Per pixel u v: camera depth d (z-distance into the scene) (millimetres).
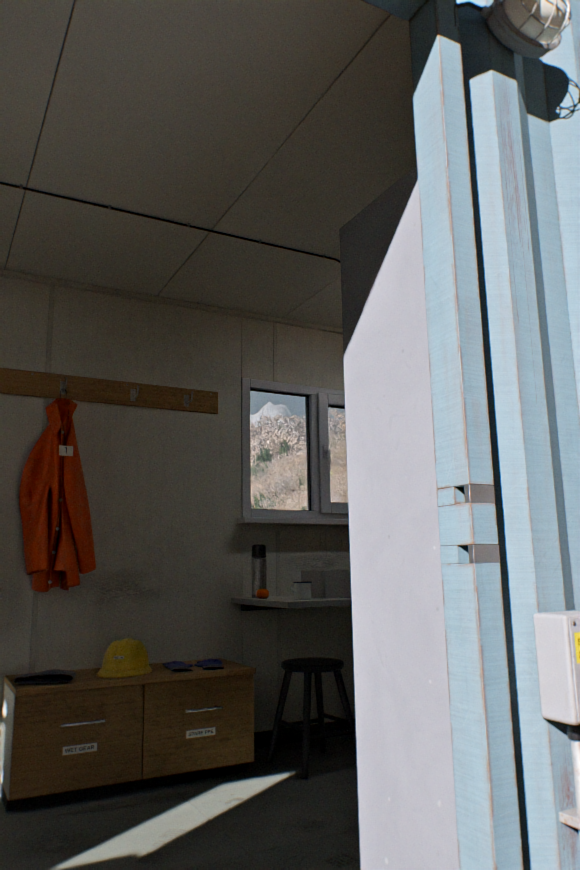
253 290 3495
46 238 2915
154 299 3530
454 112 1347
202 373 3606
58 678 2728
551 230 1502
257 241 2958
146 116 2144
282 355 3860
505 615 1230
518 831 1105
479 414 1232
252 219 2786
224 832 2297
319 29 1810
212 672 2913
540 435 1316
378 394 1614
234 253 3082
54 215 2729
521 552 1251
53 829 2350
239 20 1775
